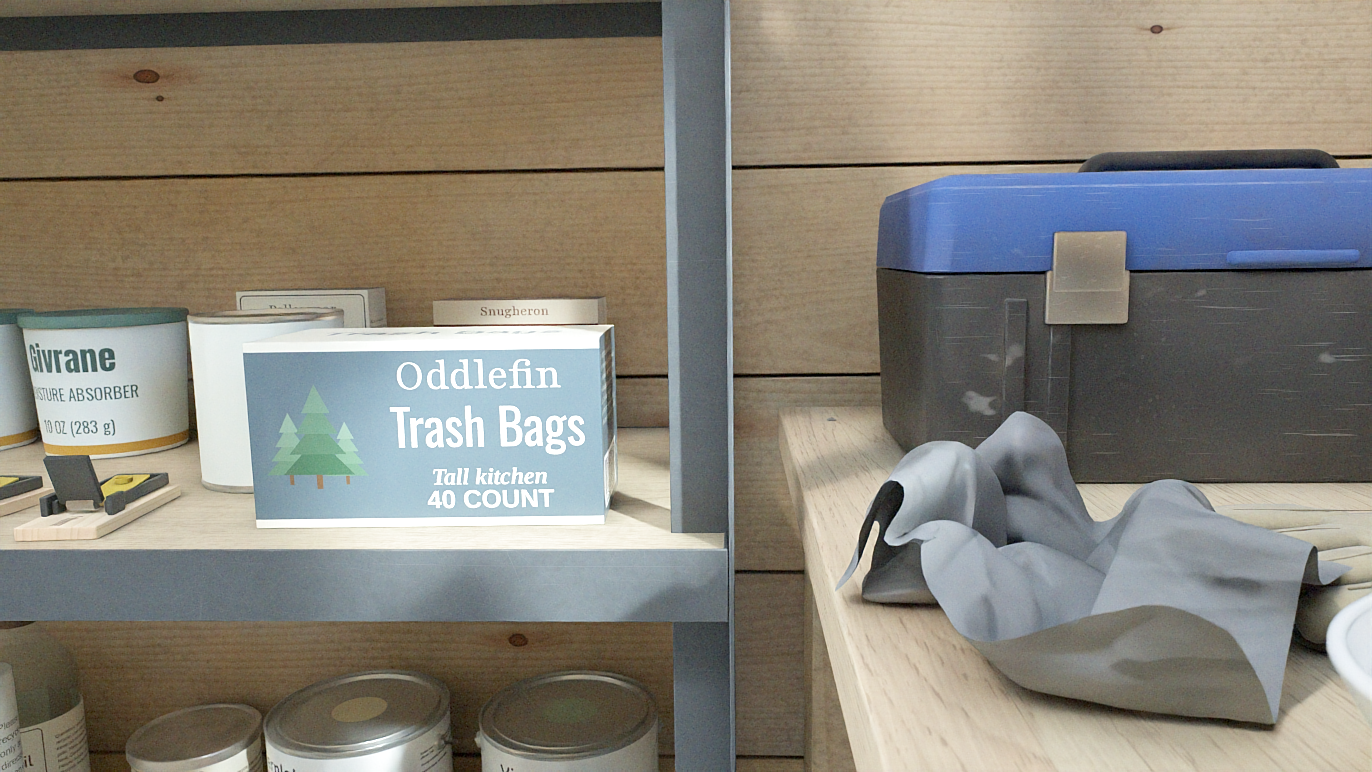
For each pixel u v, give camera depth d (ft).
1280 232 1.742
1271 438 1.808
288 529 1.843
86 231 2.865
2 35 2.753
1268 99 2.684
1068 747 0.880
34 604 1.738
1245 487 1.802
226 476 2.129
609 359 2.002
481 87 2.761
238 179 2.825
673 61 1.664
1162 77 2.686
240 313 2.343
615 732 2.539
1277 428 1.804
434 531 1.817
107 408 2.487
